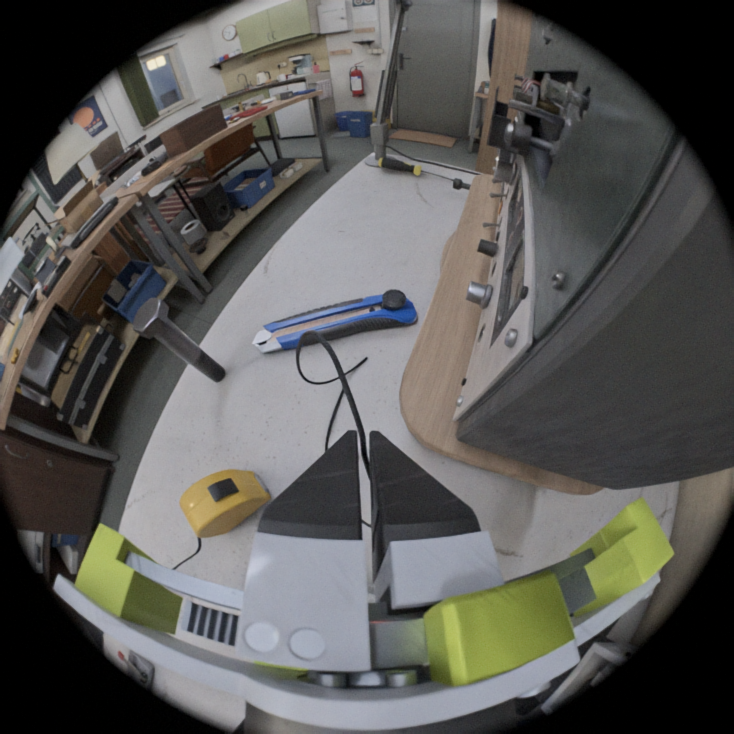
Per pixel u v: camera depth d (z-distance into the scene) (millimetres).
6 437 290
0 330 714
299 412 245
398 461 88
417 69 1661
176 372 1189
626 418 64
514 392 89
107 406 1126
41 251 650
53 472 536
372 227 351
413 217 358
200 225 1410
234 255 1531
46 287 432
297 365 178
